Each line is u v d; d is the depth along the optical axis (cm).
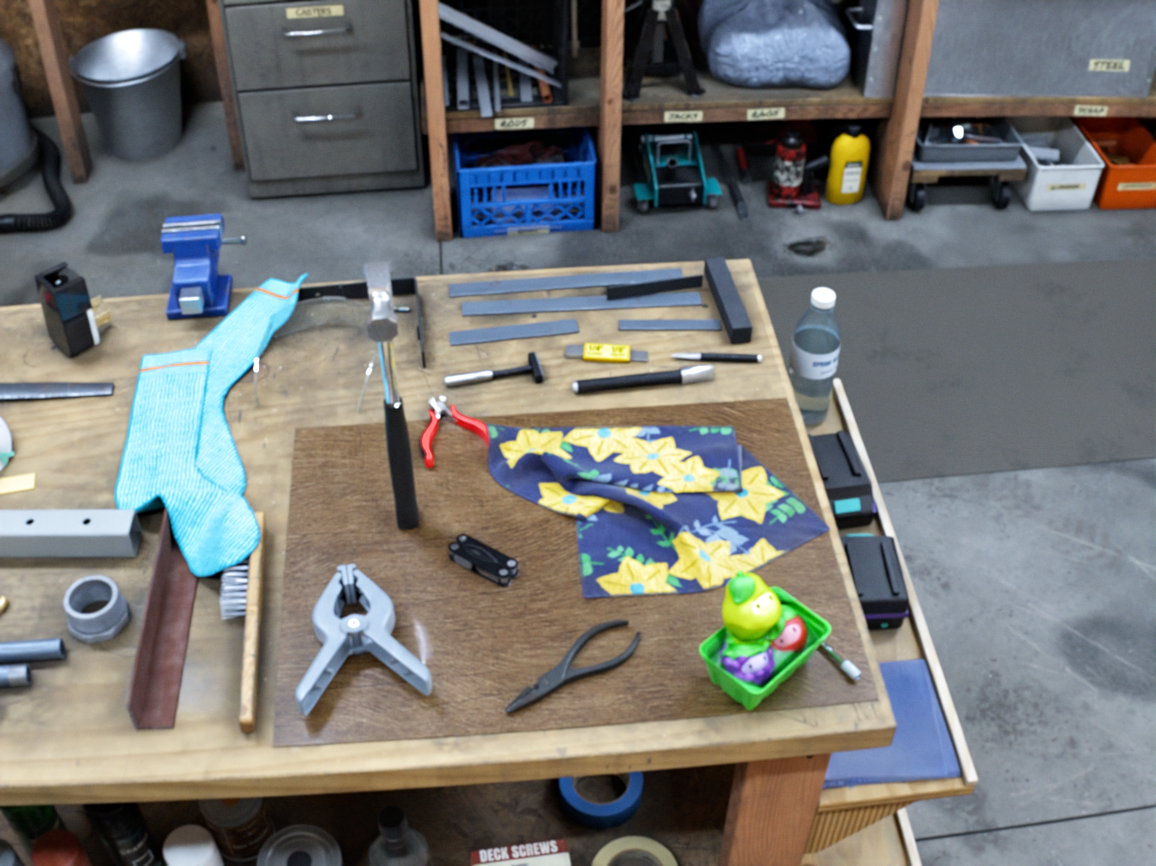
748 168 338.7
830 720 123.7
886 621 155.0
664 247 315.7
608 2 278.1
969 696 221.8
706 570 135.8
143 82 328.5
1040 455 264.4
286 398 156.3
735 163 343.5
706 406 155.3
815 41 302.8
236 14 293.2
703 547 138.9
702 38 315.9
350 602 133.2
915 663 152.3
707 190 323.6
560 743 121.9
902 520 251.7
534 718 123.7
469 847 177.3
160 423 151.8
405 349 162.8
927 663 152.4
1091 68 309.2
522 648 129.7
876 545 159.1
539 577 136.3
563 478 144.2
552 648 129.7
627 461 147.9
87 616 127.5
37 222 319.1
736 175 339.2
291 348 163.0
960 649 229.2
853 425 181.0
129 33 345.4
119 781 117.9
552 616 132.6
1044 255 315.8
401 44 303.3
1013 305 300.6
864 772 141.5
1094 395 277.9
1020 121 343.3
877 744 124.8
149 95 332.3
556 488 145.4
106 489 145.2
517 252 313.9
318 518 142.1
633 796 179.3
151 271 309.1
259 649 129.4
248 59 301.5
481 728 122.9
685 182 320.5
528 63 318.3
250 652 126.1
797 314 296.9
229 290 170.0
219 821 168.8
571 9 332.6
